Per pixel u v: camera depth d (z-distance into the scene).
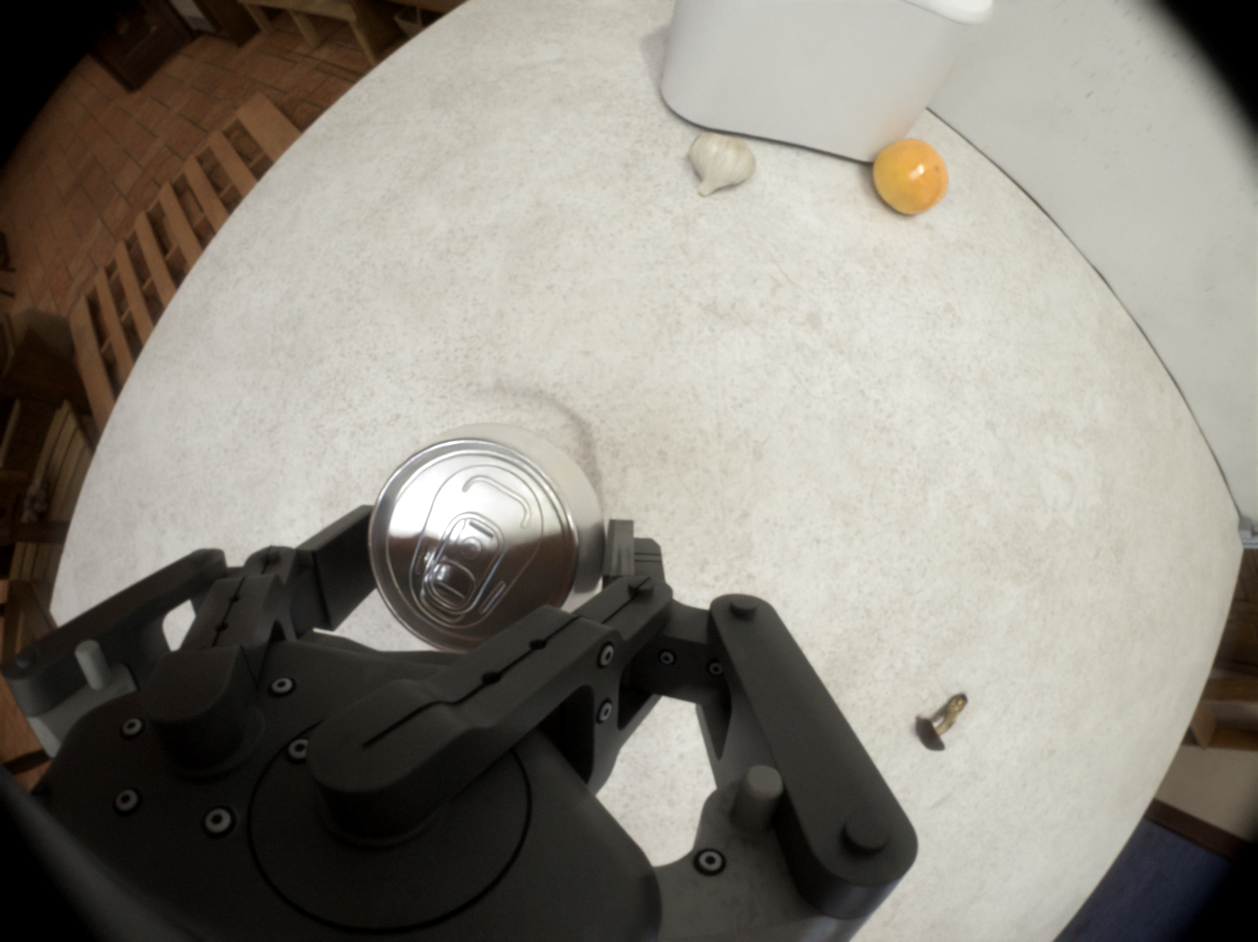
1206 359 0.338
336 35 1.186
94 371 0.946
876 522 0.369
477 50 0.386
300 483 0.349
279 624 0.068
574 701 0.067
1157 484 0.394
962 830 0.354
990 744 0.361
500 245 0.370
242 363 0.352
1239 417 0.328
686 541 0.361
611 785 0.345
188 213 1.091
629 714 0.080
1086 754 0.366
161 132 1.127
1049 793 0.360
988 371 0.385
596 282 0.371
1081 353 0.396
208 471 0.344
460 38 0.387
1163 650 0.381
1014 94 0.312
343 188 0.368
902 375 0.379
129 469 0.337
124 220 1.092
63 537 0.600
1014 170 0.398
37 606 0.697
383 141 0.373
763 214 0.383
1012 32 0.249
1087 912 1.084
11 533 0.444
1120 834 0.361
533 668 0.055
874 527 0.369
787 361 0.374
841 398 0.375
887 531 0.369
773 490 0.367
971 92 0.349
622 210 0.377
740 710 0.061
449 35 0.387
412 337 0.361
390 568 0.109
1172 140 0.200
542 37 0.391
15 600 0.661
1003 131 0.363
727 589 0.360
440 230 0.369
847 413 0.374
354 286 0.362
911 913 0.344
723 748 0.072
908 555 0.369
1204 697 0.559
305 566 0.093
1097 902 1.087
